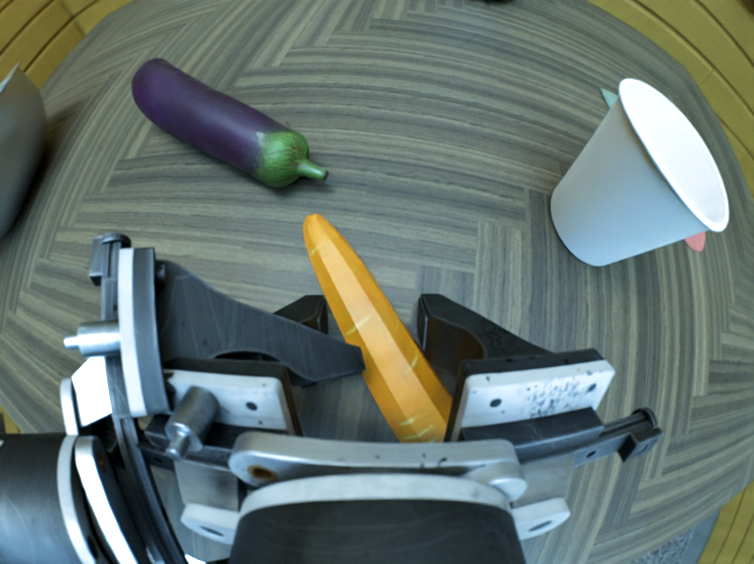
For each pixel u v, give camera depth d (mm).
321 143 168
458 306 121
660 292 153
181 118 134
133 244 155
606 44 224
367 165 165
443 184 163
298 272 152
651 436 57
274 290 150
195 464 60
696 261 160
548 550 120
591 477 130
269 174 138
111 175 167
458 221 159
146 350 58
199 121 132
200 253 154
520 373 64
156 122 145
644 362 144
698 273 158
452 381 142
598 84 197
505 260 155
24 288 148
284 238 156
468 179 165
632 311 150
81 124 185
